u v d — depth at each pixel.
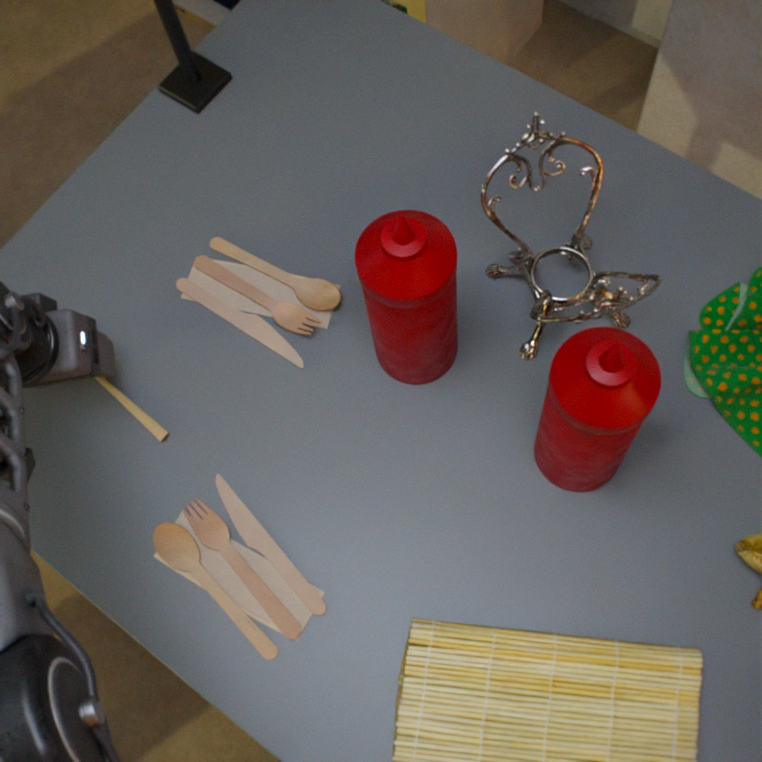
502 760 0.750
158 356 0.923
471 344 0.898
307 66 1.041
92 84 1.982
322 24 1.061
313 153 0.996
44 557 0.857
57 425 0.906
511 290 0.916
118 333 0.937
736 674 0.767
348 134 1.001
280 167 0.993
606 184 0.950
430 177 0.972
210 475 0.873
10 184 1.903
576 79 1.873
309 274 0.942
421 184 0.970
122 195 0.998
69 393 0.917
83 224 0.989
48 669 0.466
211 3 1.986
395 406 0.882
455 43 1.034
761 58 1.397
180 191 0.993
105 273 0.964
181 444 0.887
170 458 0.883
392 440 0.870
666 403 0.859
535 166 0.966
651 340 0.883
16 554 0.517
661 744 0.743
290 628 0.810
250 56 1.053
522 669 0.776
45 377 0.788
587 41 1.907
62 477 0.885
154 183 1.000
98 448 0.893
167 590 0.836
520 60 1.903
